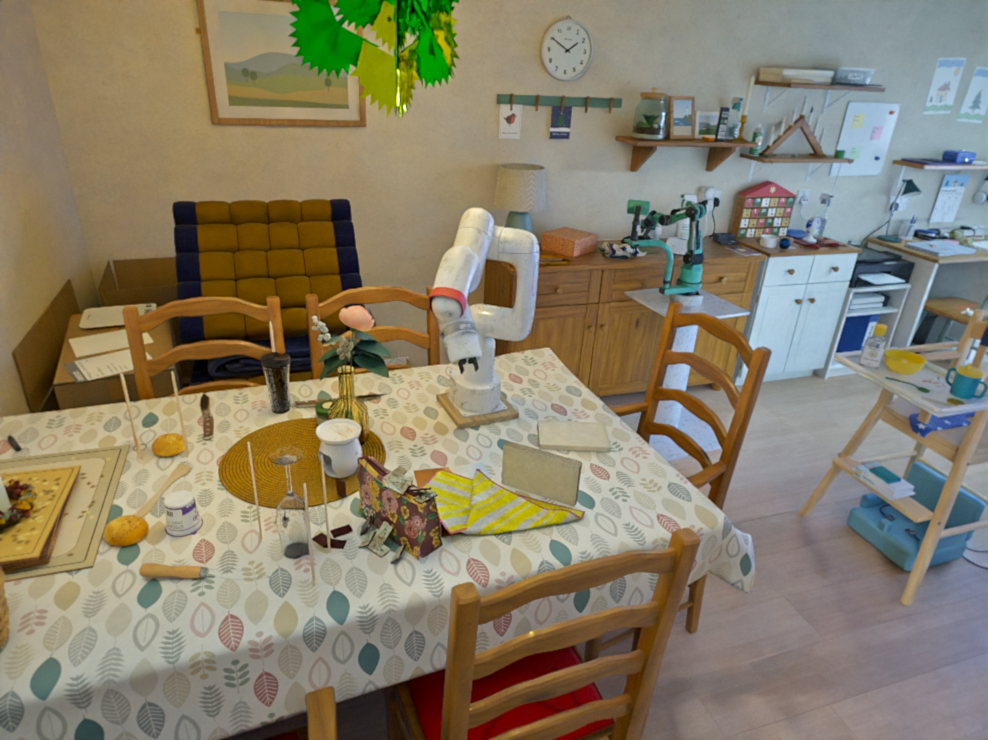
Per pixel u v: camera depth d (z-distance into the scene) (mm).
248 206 2130
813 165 3691
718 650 2038
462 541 1285
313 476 1448
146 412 1664
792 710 1860
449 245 3194
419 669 1203
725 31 3180
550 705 1298
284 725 1741
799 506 2737
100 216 2656
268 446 1547
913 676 1987
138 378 1761
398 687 1364
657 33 3075
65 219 2453
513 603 894
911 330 3822
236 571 1182
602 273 3063
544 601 1265
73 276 2478
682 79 3215
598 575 924
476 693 1316
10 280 1885
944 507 2164
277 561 1211
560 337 3143
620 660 1091
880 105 3648
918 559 2226
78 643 1024
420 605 1148
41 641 1025
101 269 2742
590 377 3301
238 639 1048
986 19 3644
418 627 1168
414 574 1195
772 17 3228
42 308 2117
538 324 3072
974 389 2017
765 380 3818
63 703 962
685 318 1934
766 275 3413
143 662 1000
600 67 3057
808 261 3465
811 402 3609
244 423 1643
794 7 3242
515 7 2825
